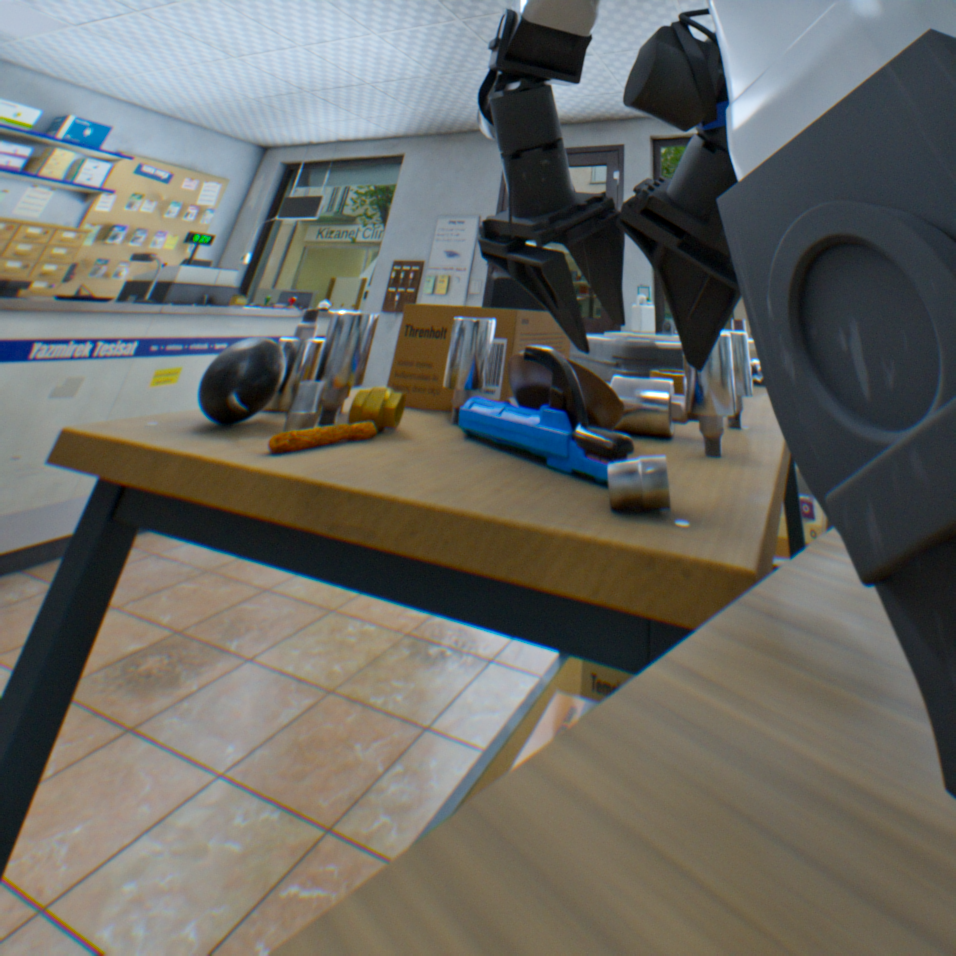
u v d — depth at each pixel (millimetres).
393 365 742
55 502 2015
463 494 381
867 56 89
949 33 91
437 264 3816
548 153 408
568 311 364
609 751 149
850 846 125
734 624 215
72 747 1192
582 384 531
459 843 121
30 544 1936
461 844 120
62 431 503
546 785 137
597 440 434
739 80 128
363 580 382
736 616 221
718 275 342
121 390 2256
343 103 3938
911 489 54
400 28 2834
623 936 104
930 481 53
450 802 833
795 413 83
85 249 3740
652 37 385
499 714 1360
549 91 426
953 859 123
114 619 1665
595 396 531
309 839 1017
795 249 82
